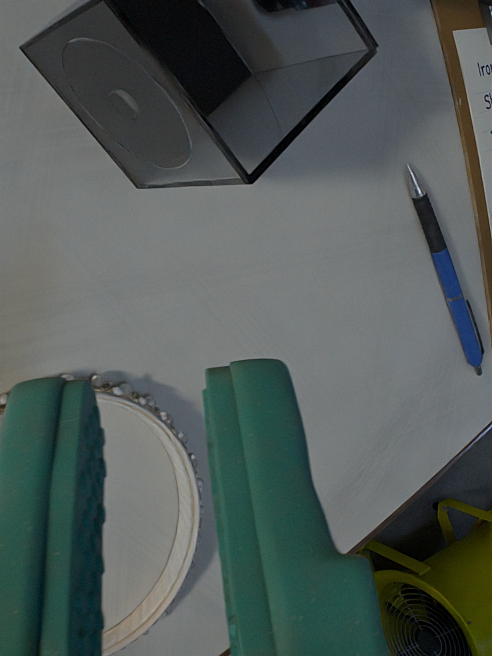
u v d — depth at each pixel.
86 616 0.071
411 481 0.409
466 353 0.414
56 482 0.079
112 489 0.295
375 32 0.342
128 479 0.299
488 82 0.394
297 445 0.084
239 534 0.073
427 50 0.366
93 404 0.099
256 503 0.076
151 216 0.287
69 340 0.274
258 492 0.077
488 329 0.431
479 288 0.420
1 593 0.066
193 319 0.306
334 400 0.361
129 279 0.286
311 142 0.328
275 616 0.064
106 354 0.285
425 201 0.367
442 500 1.666
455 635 1.269
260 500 0.076
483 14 0.385
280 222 0.325
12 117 0.246
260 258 0.321
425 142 0.374
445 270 0.385
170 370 0.303
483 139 0.397
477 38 0.384
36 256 0.261
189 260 0.300
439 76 0.374
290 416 0.087
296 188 0.327
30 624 0.063
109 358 0.286
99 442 0.096
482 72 0.390
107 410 0.289
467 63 0.381
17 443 0.084
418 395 0.400
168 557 0.317
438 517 1.624
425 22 0.363
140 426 0.299
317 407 0.355
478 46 0.385
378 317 0.371
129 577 0.306
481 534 1.460
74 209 0.267
